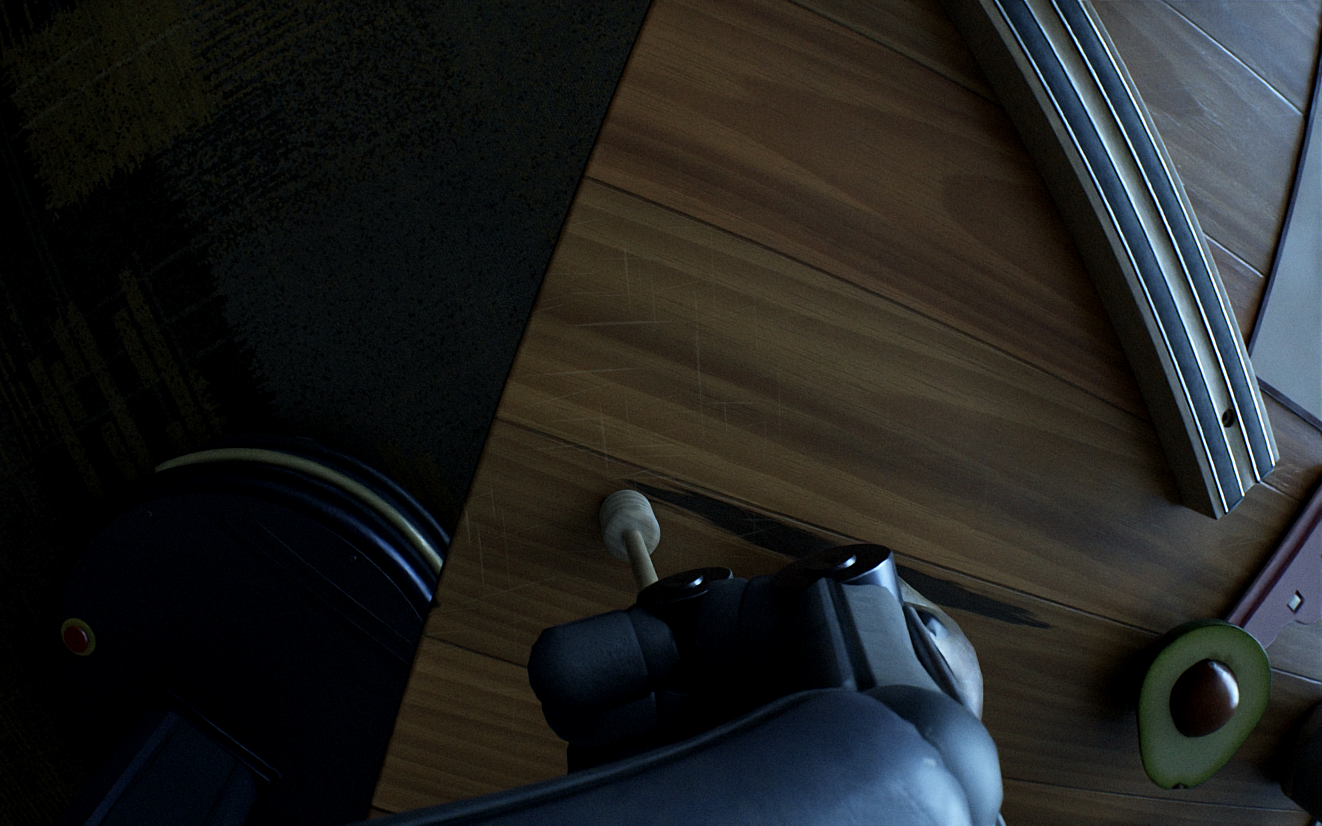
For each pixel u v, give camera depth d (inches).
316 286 38.85
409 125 38.04
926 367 12.34
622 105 11.18
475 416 40.85
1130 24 11.76
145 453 39.14
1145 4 11.73
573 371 11.75
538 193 39.34
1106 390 12.81
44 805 41.82
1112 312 12.36
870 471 12.52
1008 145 11.89
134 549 29.80
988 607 13.23
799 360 12.09
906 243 11.97
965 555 12.99
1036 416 12.72
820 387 12.20
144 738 27.92
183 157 36.86
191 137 36.74
